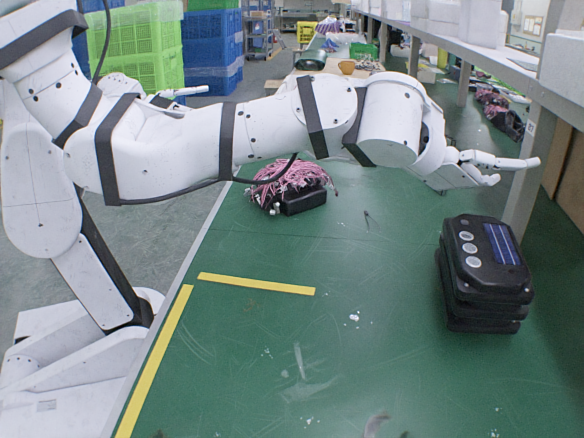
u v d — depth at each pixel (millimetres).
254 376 481
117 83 846
